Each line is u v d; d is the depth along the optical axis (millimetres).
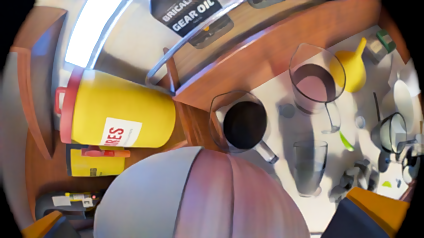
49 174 307
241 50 212
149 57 376
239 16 249
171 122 374
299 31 179
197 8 185
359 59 128
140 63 384
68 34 151
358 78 157
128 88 272
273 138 320
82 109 177
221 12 136
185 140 334
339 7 93
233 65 246
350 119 203
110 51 291
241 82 311
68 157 329
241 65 252
